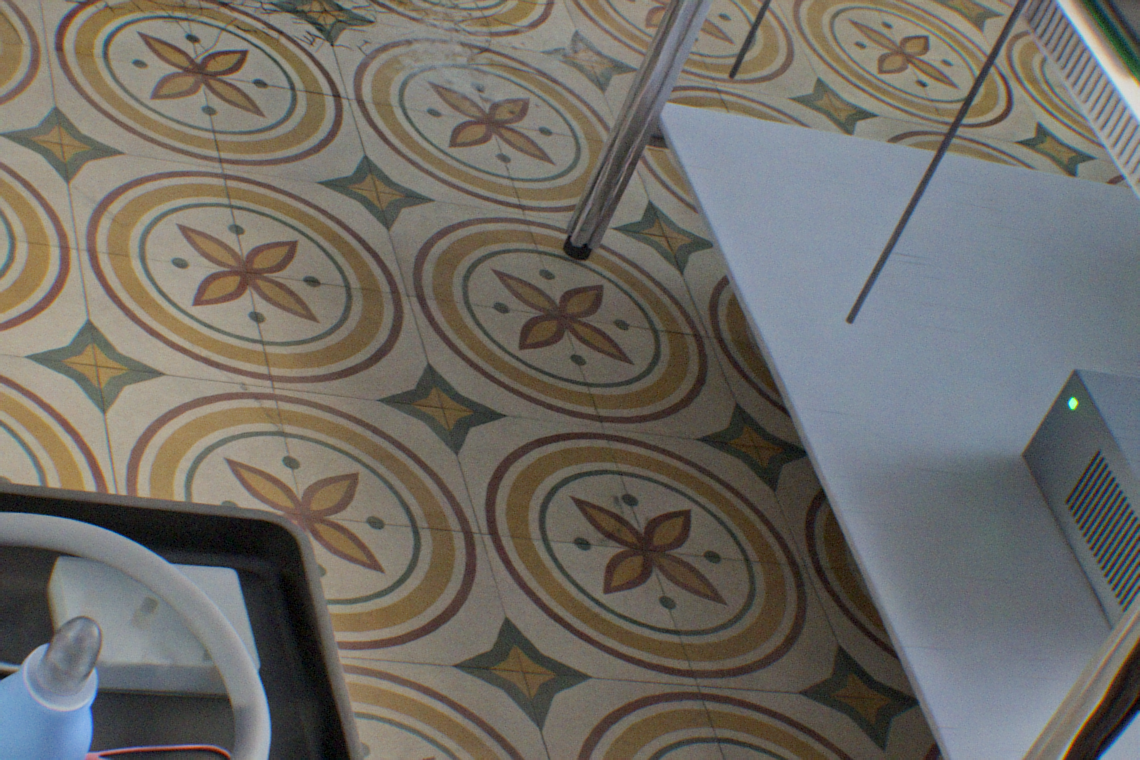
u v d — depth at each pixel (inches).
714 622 109.50
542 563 108.45
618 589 108.91
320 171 125.01
